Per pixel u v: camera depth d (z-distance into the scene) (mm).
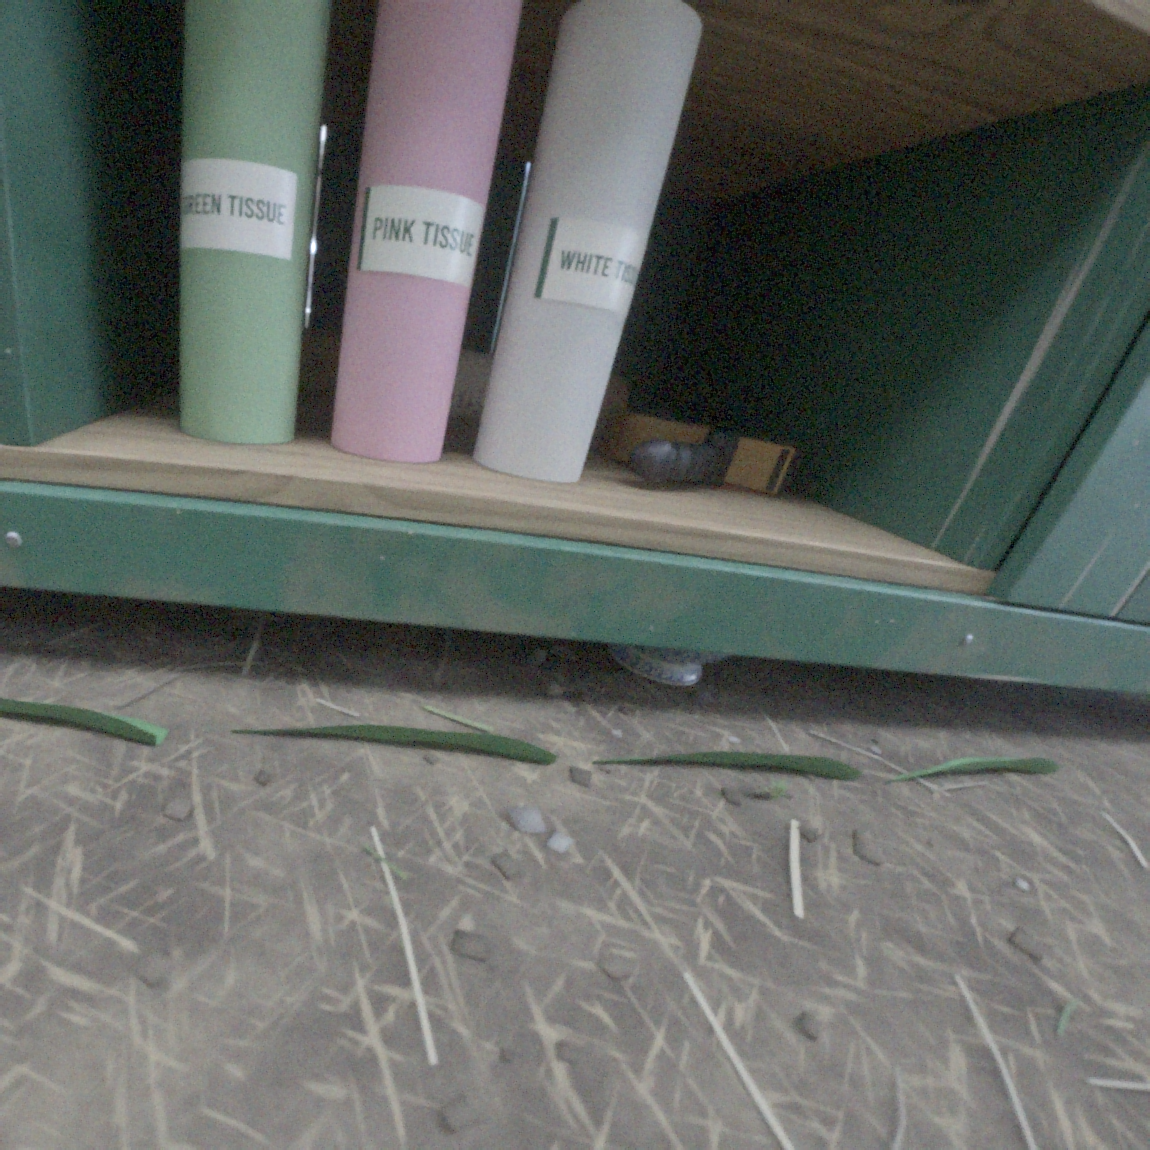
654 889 287
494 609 370
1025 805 385
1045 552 363
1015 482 363
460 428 630
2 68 238
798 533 394
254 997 217
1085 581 377
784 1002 236
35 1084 178
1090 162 312
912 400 444
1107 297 307
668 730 423
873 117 413
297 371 408
